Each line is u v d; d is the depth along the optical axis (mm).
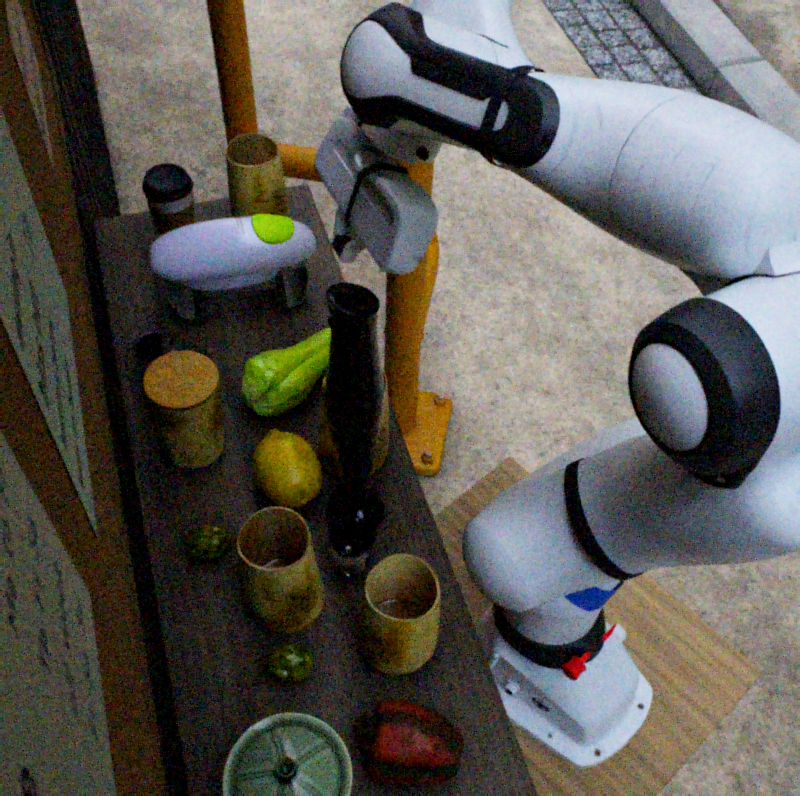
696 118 599
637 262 2700
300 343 1171
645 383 572
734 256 581
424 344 2485
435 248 2144
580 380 2432
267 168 1243
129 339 1219
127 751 485
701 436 553
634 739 1103
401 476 1109
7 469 348
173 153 2909
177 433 1040
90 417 655
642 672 1152
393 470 1114
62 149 923
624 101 639
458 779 906
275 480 1028
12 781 264
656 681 1146
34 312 501
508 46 827
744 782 1844
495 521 834
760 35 3430
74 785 341
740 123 587
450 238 2730
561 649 1021
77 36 2431
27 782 279
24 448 394
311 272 1303
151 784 545
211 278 1167
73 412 566
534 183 691
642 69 3268
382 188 935
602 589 951
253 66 3196
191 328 1234
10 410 383
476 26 837
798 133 2878
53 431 475
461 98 701
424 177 1637
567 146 654
